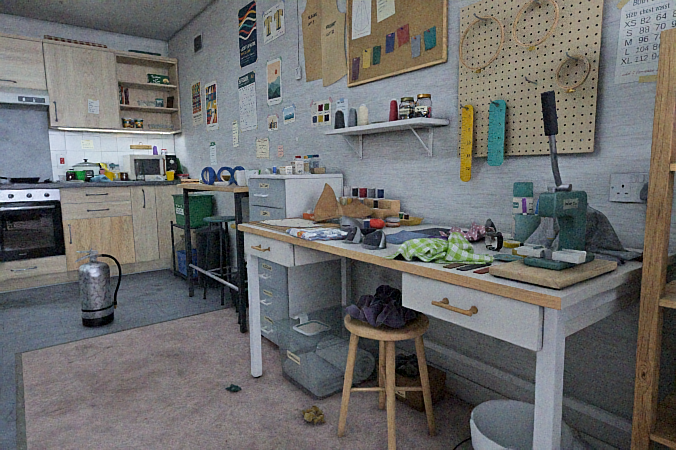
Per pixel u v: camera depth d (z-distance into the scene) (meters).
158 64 4.545
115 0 3.610
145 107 4.387
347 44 2.267
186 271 4.089
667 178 0.935
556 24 1.384
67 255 3.851
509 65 1.550
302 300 2.303
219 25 3.596
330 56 2.416
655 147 0.947
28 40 3.764
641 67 1.255
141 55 4.292
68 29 4.194
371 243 1.345
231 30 3.420
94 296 2.773
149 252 4.265
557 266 0.932
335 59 2.381
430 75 1.869
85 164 4.079
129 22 4.137
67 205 3.818
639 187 1.276
